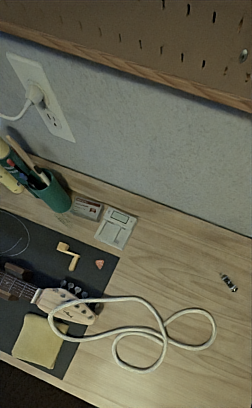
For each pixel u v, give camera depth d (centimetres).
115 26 15.5
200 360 41.2
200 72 16.1
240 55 14.1
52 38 18.0
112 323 42.8
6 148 34.5
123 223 44.2
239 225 38.0
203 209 37.9
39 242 45.9
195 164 28.0
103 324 42.8
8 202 48.2
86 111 27.0
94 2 14.7
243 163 24.7
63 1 15.4
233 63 14.7
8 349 41.7
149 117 23.9
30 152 44.5
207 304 43.2
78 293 43.6
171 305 43.3
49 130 33.6
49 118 30.6
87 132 30.8
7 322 42.7
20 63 23.7
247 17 12.4
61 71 22.9
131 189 41.8
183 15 13.5
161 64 16.7
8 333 42.3
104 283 43.9
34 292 38.3
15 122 36.0
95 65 20.7
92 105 25.7
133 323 42.7
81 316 38.5
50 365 39.8
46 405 122.6
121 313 43.1
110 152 33.1
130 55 17.0
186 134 24.1
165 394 40.1
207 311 42.9
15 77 26.4
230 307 43.0
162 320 42.7
